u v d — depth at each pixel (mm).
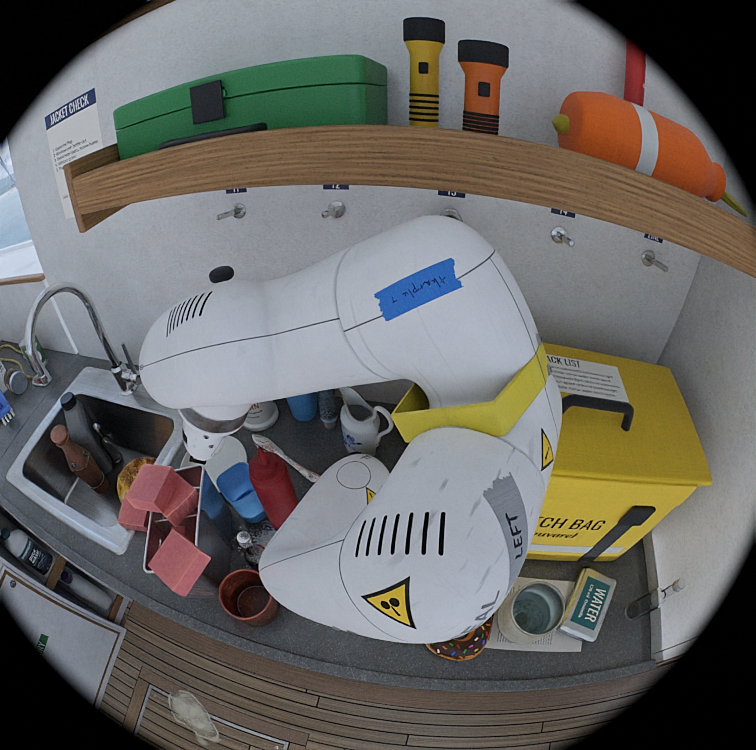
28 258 1755
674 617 334
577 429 397
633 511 371
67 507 573
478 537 129
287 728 865
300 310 198
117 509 783
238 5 322
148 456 915
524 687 355
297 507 334
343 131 254
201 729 809
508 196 262
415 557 127
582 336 588
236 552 552
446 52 348
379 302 163
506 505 139
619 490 350
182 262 658
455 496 140
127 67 388
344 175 280
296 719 897
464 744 792
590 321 565
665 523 455
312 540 295
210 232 605
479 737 806
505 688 359
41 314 873
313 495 335
